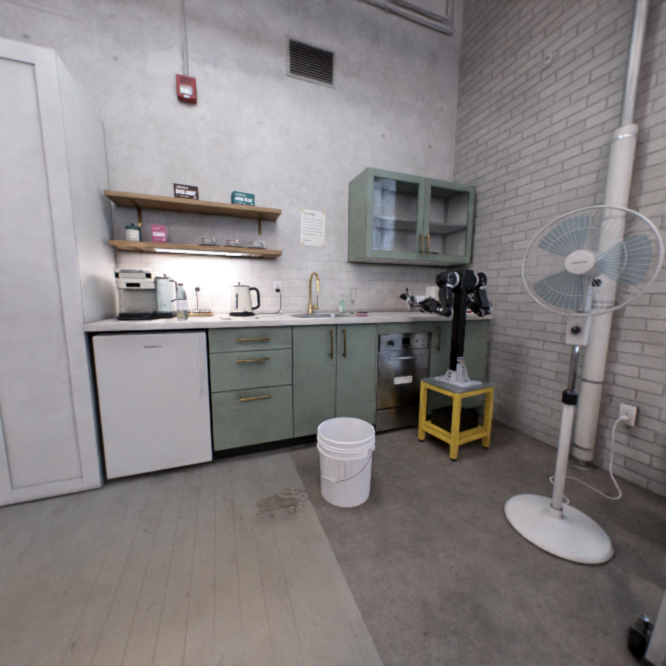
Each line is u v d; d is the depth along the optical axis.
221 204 1.982
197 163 2.104
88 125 1.652
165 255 2.097
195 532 1.324
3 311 1.377
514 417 2.378
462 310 1.969
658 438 1.594
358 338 2.067
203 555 1.208
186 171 2.086
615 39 1.693
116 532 1.320
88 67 1.830
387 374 2.203
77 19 1.781
